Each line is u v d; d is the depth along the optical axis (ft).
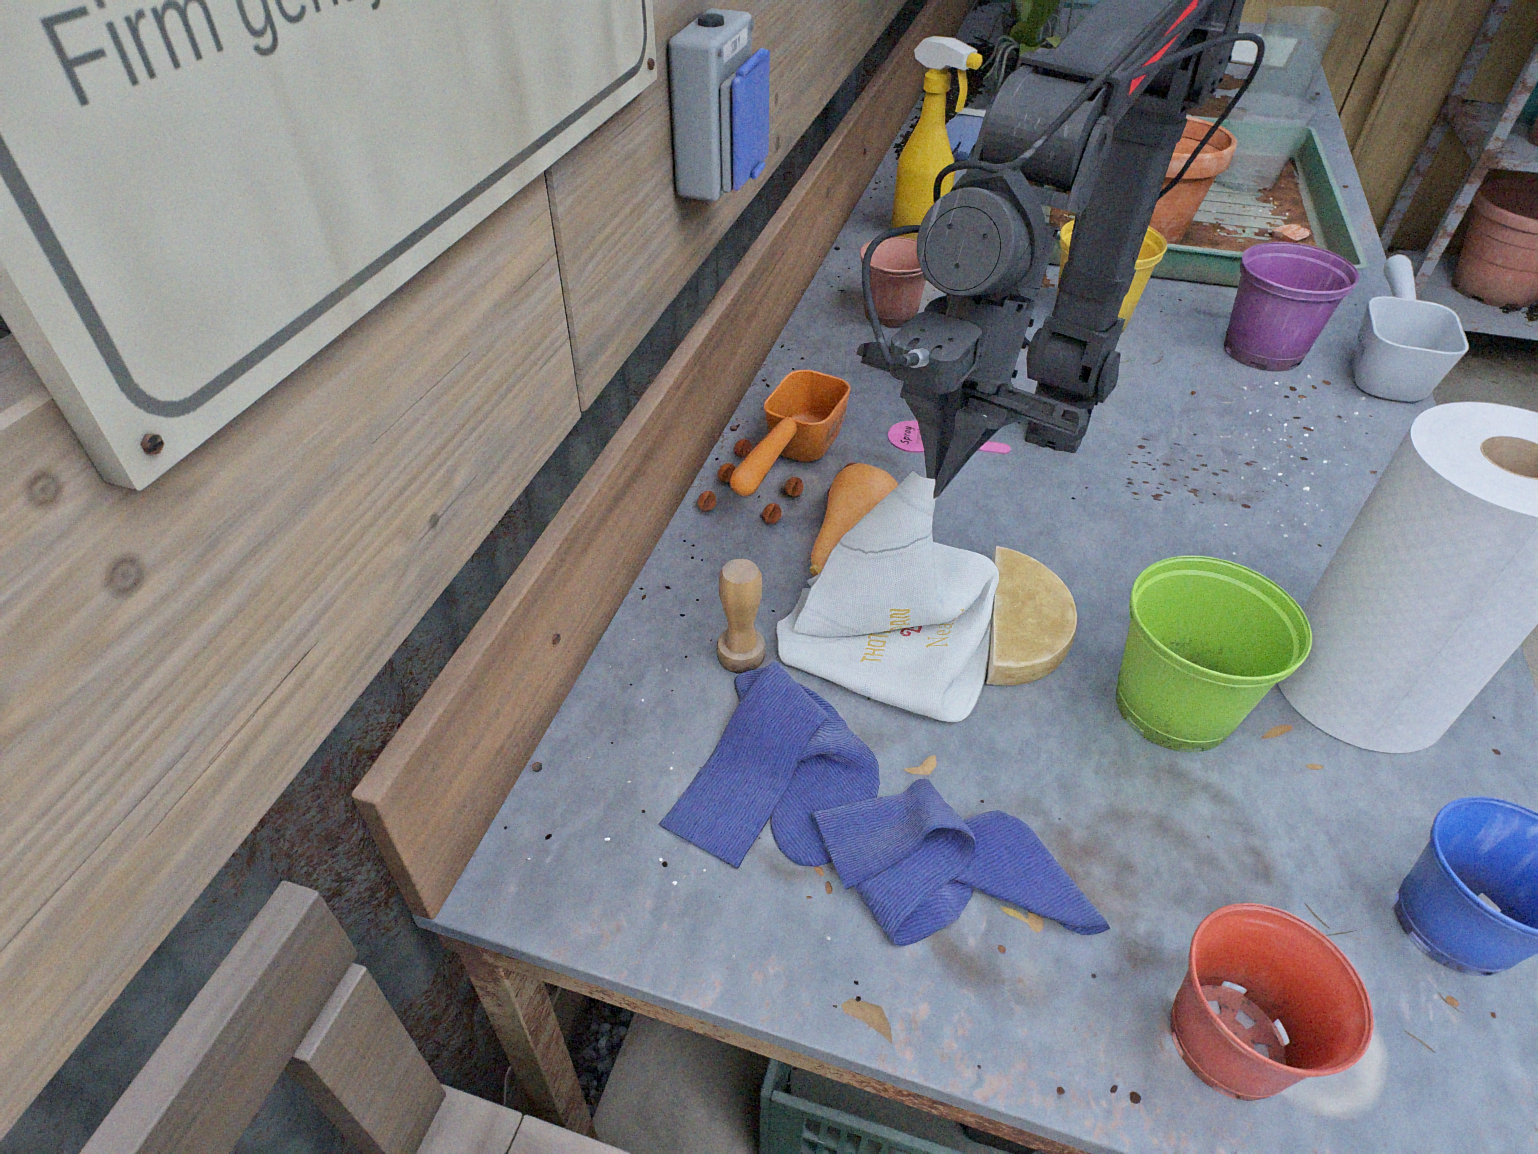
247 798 1.513
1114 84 1.893
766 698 2.369
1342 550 2.269
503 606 2.054
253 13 1.156
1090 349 2.902
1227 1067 1.715
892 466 3.178
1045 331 2.955
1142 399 3.484
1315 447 3.281
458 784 1.984
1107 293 2.812
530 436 2.149
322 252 1.344
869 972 1.952
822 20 3.726
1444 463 1.972
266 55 1.186
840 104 5.192
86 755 1.212
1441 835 2.009
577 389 2.356
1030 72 1.975
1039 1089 1.800
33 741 1.139
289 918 1.512
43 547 1.097
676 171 2.602
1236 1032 1.877
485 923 2.018
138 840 1.323
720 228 3.092
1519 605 2.000
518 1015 2.383
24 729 1.124
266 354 1.285
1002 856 2.111
